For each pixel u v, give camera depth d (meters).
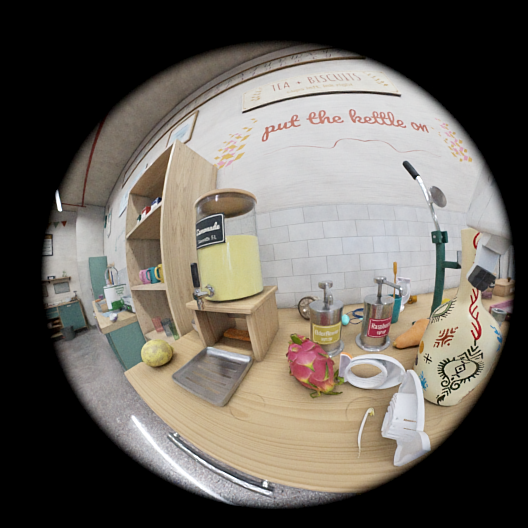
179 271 0.439
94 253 1.602
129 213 0.490
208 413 0.127
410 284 0.460
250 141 0.550
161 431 0.342
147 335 0.569
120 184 1.197
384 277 0.242
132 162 0.974
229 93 0.488
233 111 0.525
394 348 0.216
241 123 0.535
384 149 0.379
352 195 0.489
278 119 0.481
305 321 0.475
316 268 0.574
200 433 0.088
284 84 0.376
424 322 0.182
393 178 0.406
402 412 0.056
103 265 1.655
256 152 0.556
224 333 0.403
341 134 0.424
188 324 0.449
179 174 0.378
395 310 0.308
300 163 0.518
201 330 0.316
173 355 0.271
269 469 0.052
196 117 0.593
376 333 0.239
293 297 0.617
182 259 0.455
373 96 0.275
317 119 0.431
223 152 0.599
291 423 0.117
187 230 0.476
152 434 0.292
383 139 0.362
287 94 0.400
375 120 0.336
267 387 0.198
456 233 0.321
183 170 0.393
